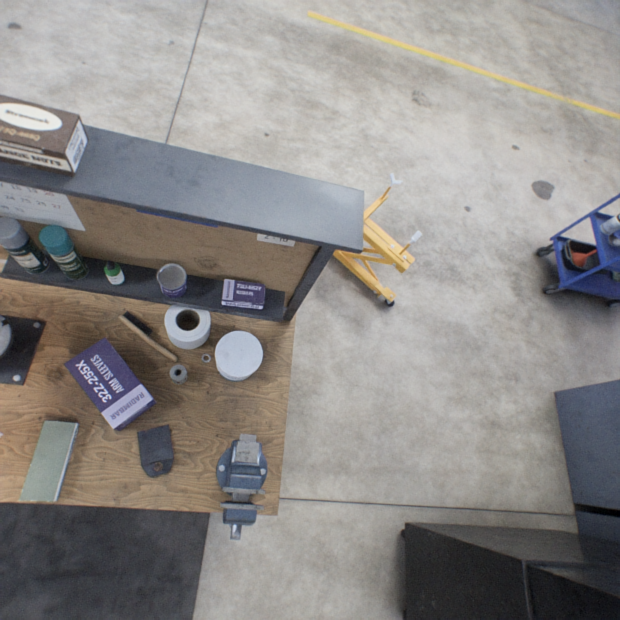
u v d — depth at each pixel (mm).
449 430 2473
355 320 2583
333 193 819
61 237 972
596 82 4553
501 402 2647
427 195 3172
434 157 3361
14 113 631
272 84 3176
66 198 906
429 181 3237
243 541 1961
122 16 3021
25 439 1165
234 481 1113
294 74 3286
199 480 1246
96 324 1335
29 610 1666
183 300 1205
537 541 1733
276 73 3234
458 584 1574
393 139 3309
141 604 1764
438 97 3683
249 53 3238
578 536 2045
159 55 2976
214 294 1238
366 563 2071
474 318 2844
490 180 3444
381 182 3091
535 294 3089
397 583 2074
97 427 1225
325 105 3245
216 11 3319
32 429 1178
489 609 1398
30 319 1276
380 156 3194
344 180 2998
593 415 2468
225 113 2936
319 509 2108
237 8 3403
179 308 1323
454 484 2354
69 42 2800
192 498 1222
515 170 3587
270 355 1456
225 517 1078
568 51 4648
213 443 1296
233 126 2910
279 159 2909
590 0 5279
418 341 2650
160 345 1347
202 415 1319
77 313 1332
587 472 2447
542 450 2596
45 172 671
